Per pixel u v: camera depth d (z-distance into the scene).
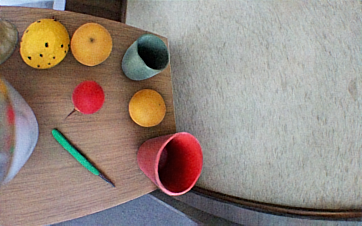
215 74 0.335
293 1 0.188
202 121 0.370
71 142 0.187
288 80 0.222
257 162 0.270
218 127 0.337
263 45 0.248
